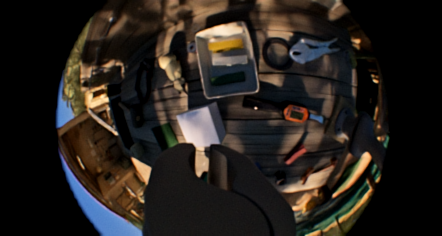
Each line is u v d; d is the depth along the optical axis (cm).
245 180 5.1
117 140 296.1
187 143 10.6
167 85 31.7
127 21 9.7
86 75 13.8
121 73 37.1
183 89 27.0
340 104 17.1
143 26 16.4
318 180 29.3
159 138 42.0
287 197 151.7
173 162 5.7
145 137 46.7
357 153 8.7
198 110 24.6
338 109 17.8
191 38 24.0
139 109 37.3
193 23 21.9
